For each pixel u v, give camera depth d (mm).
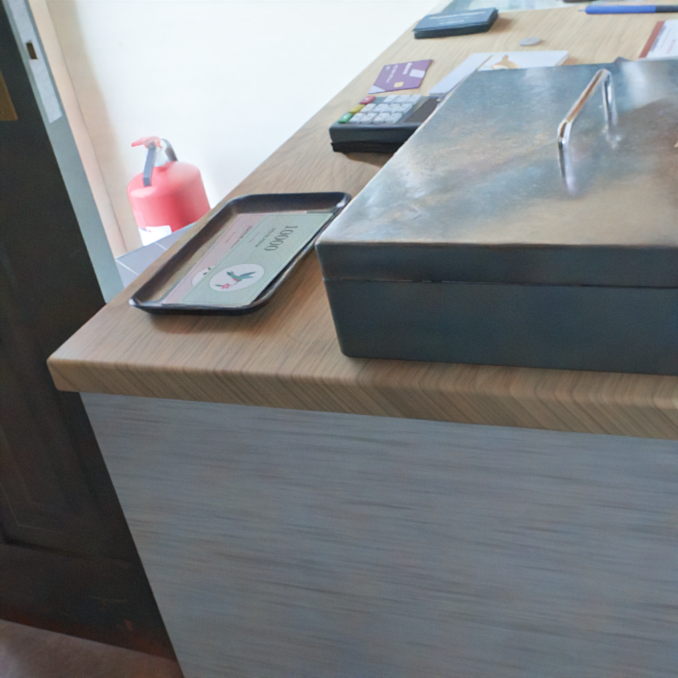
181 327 985
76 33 2809
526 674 959
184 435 983
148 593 2010
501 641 952
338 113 1323
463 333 828
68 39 2828
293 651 1067
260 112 2709
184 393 940
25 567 2137
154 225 2677
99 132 2931
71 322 1750
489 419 828
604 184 824
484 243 789
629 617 884
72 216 1639
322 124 1305
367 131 1189
